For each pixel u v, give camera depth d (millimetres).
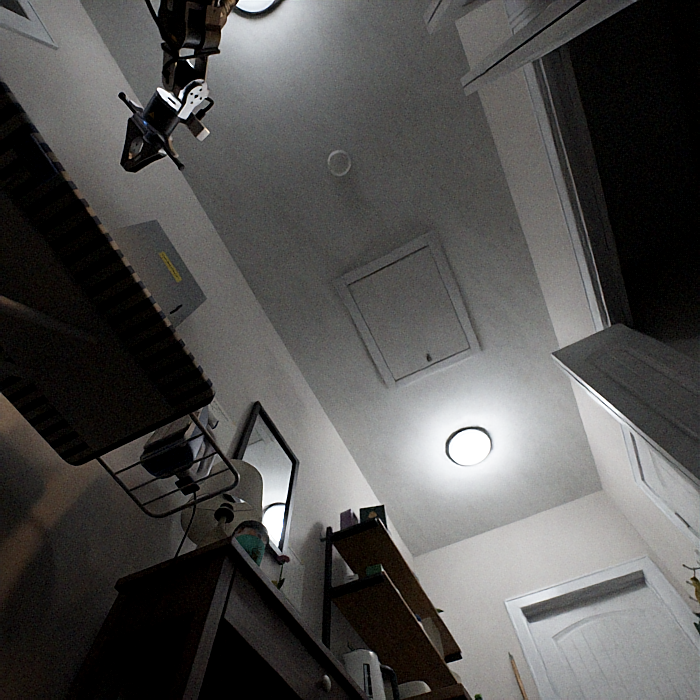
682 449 1231
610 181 2314
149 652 739
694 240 2424
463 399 2893
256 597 818
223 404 1653
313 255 2503
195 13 627
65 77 1576
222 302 2084
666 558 2503
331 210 2398
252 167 2308
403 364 2777
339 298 2610
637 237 2436
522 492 3226
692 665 2177
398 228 2434
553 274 2280
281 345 2681
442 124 2212
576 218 1750
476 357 2763
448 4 1205
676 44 2039
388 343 2718
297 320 2672
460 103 2171
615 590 2663
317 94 2162
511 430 2994
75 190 634
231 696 793
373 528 1924
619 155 2260
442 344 2716
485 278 2548
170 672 763
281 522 1655
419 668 1892
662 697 2133
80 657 746
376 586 1666
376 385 2856
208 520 1190
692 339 1762
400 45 2070
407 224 2425
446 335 2691
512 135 1991
